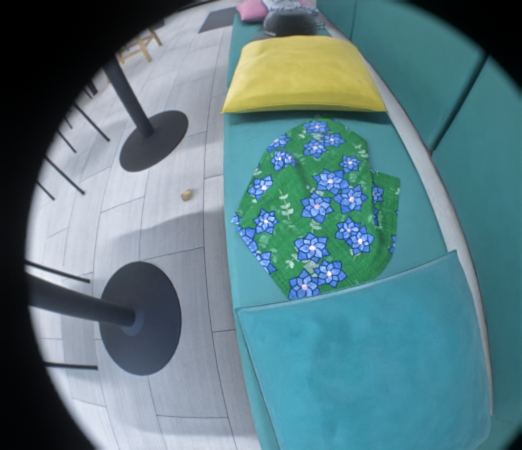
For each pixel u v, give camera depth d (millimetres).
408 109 489
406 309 263
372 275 373
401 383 230
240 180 420
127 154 999
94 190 963
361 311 268
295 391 239
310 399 233
